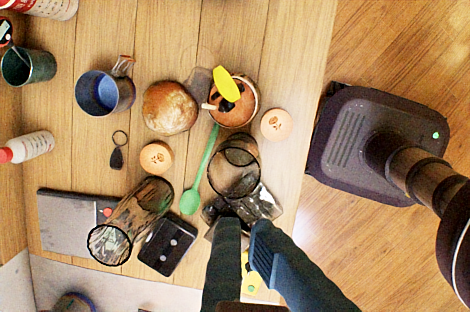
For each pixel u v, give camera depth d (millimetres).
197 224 652
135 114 609
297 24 550
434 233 1500
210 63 576
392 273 1565
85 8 571
